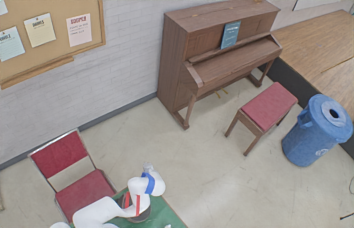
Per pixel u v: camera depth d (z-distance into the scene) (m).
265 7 2.339
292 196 2.180
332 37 3.912
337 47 3.668
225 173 2.282
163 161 2.286
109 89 2.208
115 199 1.265
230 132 2.505
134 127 2.497
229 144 2.513
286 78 3.093
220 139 2.541
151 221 1.247
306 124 2.025
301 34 3.671
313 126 1.990
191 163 2.311
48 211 1.787
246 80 3.244
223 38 2.097
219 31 2.020
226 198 2.110
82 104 2.108
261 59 2.362
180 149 2.399
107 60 1.930
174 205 2.013
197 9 2.023
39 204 1.808
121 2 1.597
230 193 2.147
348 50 3.704
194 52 2.023
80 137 1.466
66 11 1.361
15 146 1.870
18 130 1.778
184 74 2.056
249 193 2.165
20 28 1.224
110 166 2.171
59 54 1.561
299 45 3.385
